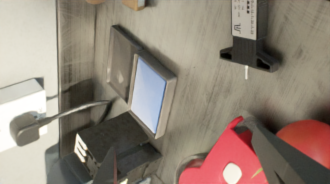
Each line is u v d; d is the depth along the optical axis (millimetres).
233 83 386
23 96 514
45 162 675
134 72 498
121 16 503
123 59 529
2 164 608
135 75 503
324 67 303
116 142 529
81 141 524
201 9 387
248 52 340
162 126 497
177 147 501
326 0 272
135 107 523
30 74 538
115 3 504
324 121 319
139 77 491
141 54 474
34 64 532
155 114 490
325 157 279
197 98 437
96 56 593
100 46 573
